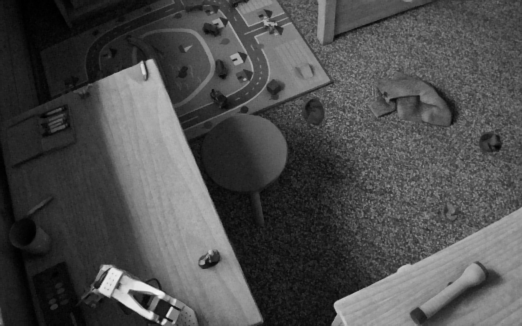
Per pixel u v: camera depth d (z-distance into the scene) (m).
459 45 2.014
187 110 1.955
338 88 1.956
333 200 1.753
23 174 1.249
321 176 1.797
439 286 0.818
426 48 2.016
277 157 1.507
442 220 1.690
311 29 2.098
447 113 1.814
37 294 1.088
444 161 1.787
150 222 1.166
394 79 1.922
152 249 1.136
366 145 1.838
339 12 1.917
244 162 1.508
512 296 0.797
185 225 1.156
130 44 2.130
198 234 1.145
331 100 1.934
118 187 1.212
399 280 0.828
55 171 1.245
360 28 2.084
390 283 0.827
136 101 1.320
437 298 0.783
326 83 1.964
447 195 1.728
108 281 0.883
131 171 1.228
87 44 2.153
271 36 2.088
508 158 1.772
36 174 1.246
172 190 1.198
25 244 1.132
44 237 1.113
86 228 1.170
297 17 2.134
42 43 2.192
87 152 1.262
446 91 1.918
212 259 1.093
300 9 2.153
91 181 1.225
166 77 2.034
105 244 1.149
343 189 1.769
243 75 2.009
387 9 2.022
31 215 1.195
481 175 1.751
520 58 1.967
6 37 1.797
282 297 1.618
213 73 2.024
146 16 2.197
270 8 2.160
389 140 1.840
